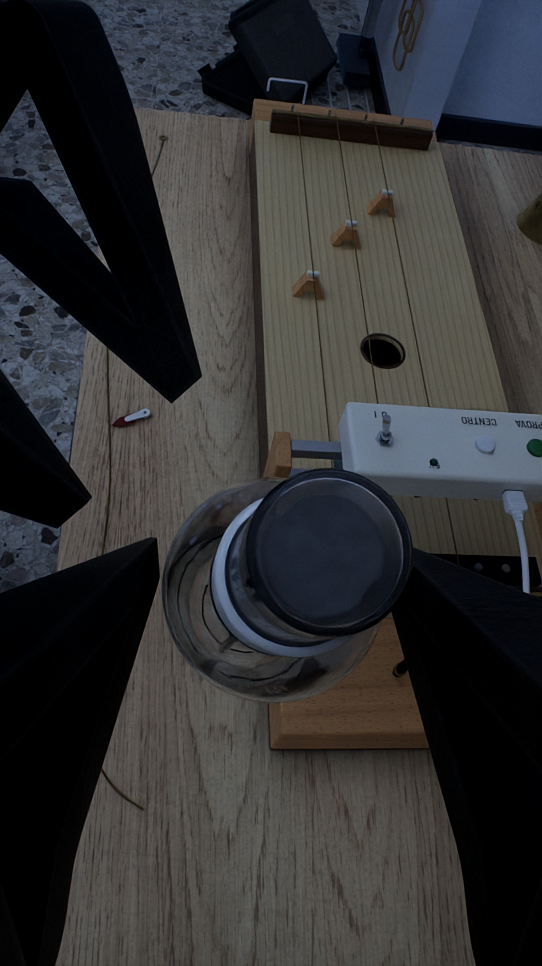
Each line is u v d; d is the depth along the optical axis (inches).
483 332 24.72
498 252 30.60
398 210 27.55
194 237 28.36
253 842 17.50
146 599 5.45
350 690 17.55
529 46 79.05
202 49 90.78
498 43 78.70
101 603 4.36
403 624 5.22
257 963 16.21
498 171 33.75
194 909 16.59
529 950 3.25
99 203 5.58
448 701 4.54
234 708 19.12
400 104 80.39
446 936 17.03
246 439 23.68
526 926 3.27
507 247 30.87
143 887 16.67
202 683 19.34
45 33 5.10
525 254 30.80
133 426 23.31
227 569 4.59
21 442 4.14
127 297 5.89
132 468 22.49
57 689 3.73
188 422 23.70
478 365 23.87
